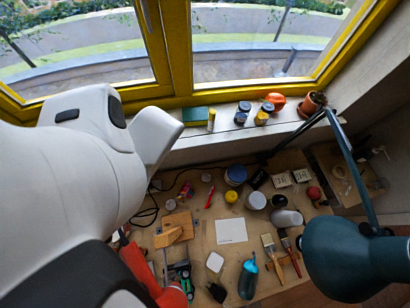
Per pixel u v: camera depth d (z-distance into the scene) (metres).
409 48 0.305
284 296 1.065
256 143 0.679
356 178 0.223
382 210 0.806
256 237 0.611
